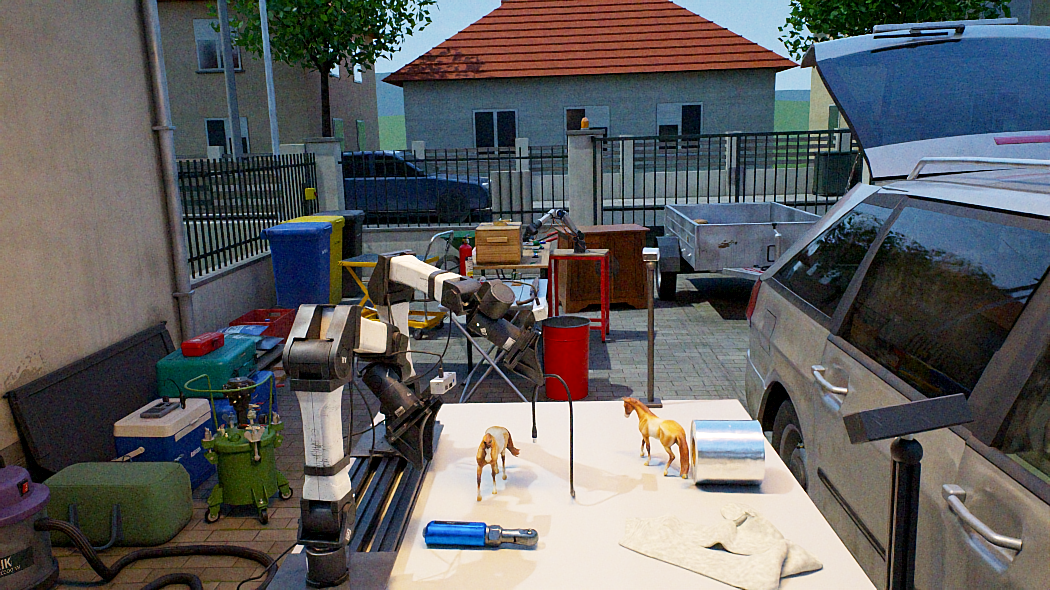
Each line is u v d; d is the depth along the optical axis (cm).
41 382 366.3
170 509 330.3
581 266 728.7
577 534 155.5
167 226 487.5
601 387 515.7
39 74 374.2
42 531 290.9
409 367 160.4
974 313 268.0
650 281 220.4
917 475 75.5
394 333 150.7
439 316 674.0
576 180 927.1
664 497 170.3
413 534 157.5
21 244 359.0
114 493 325.1
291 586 132.1
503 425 215.4
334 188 943.5
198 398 417.6
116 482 328.0
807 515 161.0
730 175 908.8
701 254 674.9
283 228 696.9
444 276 172.2
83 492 326.3
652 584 137.8
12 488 281.8
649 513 163.3
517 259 538.1
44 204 375.0
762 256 672.6
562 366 486.0
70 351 391.8
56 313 381.8
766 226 667.6
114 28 436.6
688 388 508.8
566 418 219.4
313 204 948.6
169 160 476.4
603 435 206.2
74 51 400.9
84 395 393.6
